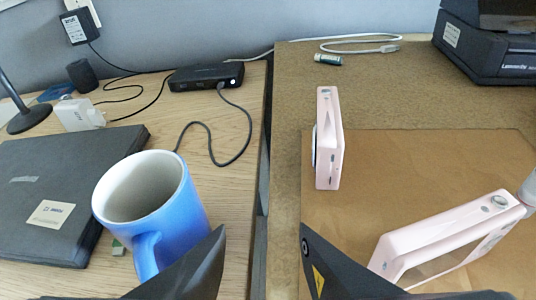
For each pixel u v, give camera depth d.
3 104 0.642
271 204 0.229
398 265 0.120
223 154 0.350
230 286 0.215
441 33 0.420
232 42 0.569
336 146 0.193
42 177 0.316
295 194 0.235
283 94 0.375
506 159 0.227
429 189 0.217
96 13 0.532
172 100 0.491
